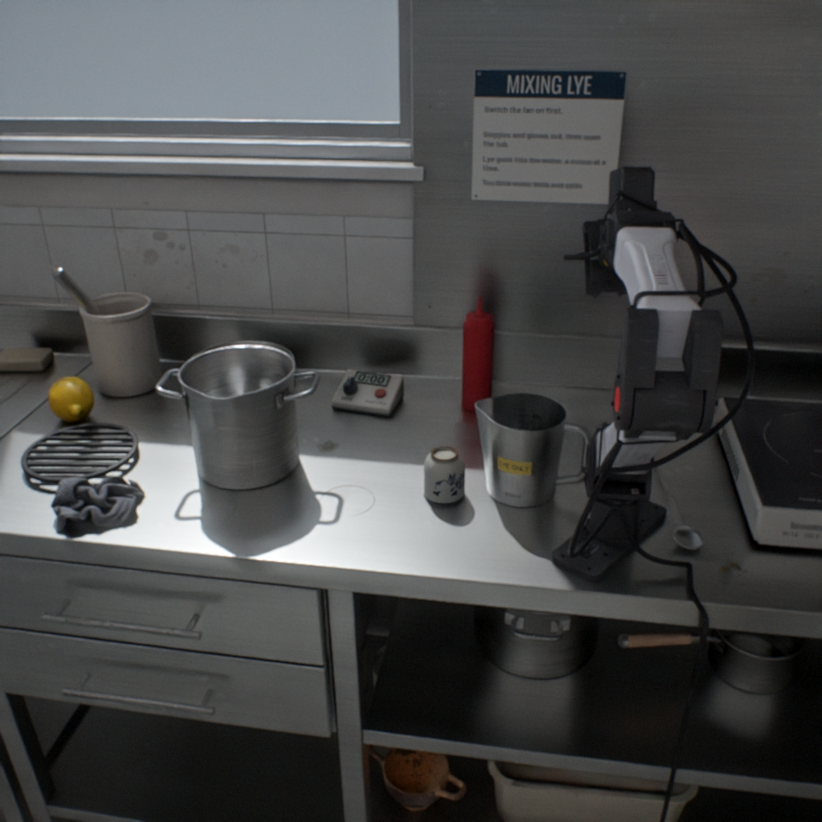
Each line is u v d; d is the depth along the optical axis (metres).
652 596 1.013
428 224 1.441
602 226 0.997
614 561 1.063
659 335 0.819
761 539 1.088
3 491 1.230
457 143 1.368
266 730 1.646
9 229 1.584
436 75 1.322
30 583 1.183
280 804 1.497
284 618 1.132
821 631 0.993
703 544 1.104
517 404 1.223
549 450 1.141
